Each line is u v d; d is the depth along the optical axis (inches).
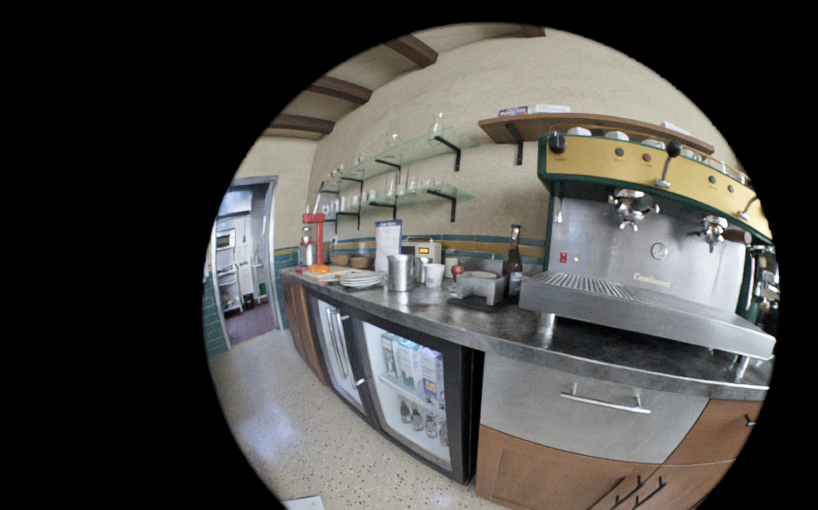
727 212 7.96
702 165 7.90
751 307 12.44
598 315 13.18
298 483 17.48
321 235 42.71
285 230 66.16
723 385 7.72
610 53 13.15
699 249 14.27
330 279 27.72
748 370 8.00
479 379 23.85
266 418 27.34
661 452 11.39
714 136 11.68
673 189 10.21
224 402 19.97
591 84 19.69
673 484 11.06
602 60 15.30
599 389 13.08
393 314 18.96
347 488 22.43
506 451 19.02
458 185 36.87
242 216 67.94
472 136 32.72
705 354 12.08
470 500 26.67
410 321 18.09
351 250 57.15
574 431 14.70
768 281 8.36
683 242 15.10
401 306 19.58
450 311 19.30
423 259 29.71
